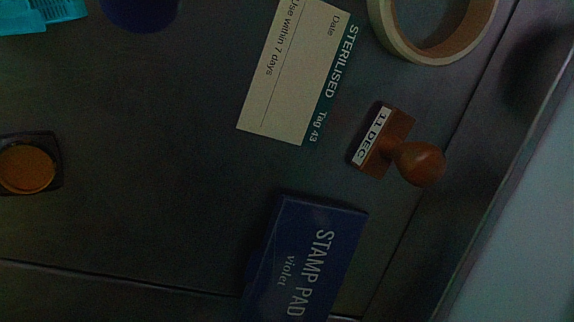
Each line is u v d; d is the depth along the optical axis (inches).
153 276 12.03
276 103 11.65
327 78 11.91
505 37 13.20
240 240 12.58
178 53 10.51
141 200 11.29
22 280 10.92
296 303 13.23
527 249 11.63
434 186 13.90
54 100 9.94
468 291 12.72
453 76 13.27
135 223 11.42
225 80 11.07
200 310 12.84
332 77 11.95
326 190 13.02
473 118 13.37
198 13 10.38
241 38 10.88
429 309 12.82
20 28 8.51
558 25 11.88
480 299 12.35
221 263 12.60
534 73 12.08
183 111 10.96
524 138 11.82
